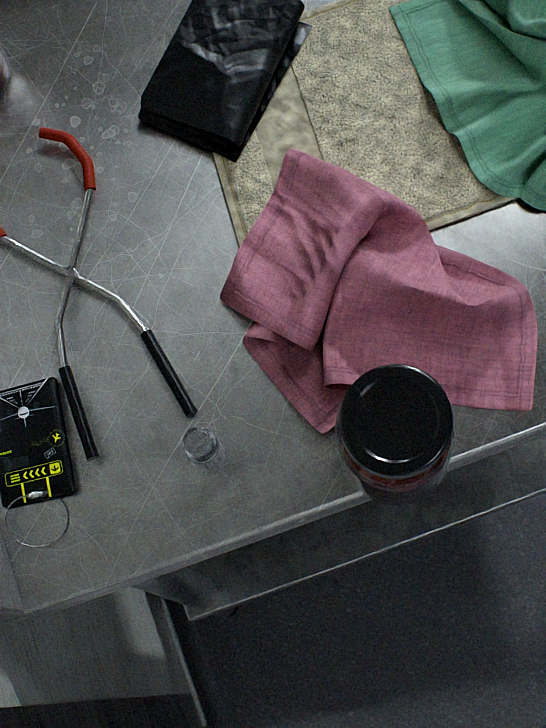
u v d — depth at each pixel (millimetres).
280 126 904
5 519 844
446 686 1668
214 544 840
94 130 920
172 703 1427
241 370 867
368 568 1716
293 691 1683
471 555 1709
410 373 748
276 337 863
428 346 858
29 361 881
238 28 903
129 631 1343
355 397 747
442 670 1674
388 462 736
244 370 867
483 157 883
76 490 856
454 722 1656
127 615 1366
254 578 1487
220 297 879
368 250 851
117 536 846
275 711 1678
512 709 1654
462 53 906
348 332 852
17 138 924
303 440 852
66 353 867
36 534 851
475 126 879
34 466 856
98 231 900
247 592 1483
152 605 1554
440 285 838
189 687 1596
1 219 909
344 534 1491
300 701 1679
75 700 1003
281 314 862
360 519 1494
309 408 851
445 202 880
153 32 936
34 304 891
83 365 877
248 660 1698
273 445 853
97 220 902
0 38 946
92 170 896
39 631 974
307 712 1675
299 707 1677
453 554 1711
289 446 852
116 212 903
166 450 858
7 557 842
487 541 1711
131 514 849
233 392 864
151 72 928
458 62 904
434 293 831
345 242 838
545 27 860
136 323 874
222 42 901
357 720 1667
